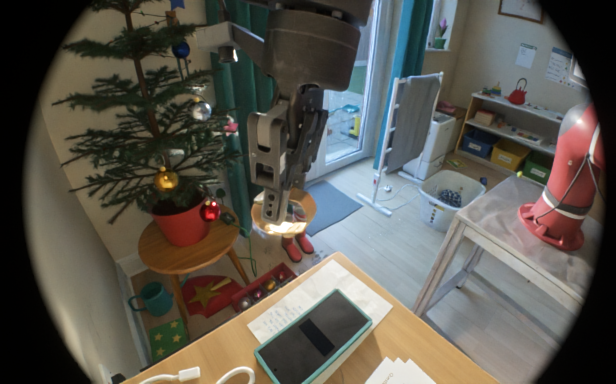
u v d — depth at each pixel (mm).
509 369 898
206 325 1068
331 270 430
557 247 591
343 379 292
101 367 474
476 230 673
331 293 381
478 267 1359
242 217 1386
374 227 1623
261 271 1322
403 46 1622
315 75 176
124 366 642
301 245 1443
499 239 623
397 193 1945
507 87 2266
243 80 1062
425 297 916
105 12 744
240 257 1387
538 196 791
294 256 1366
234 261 1106
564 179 562
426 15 1595
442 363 305
